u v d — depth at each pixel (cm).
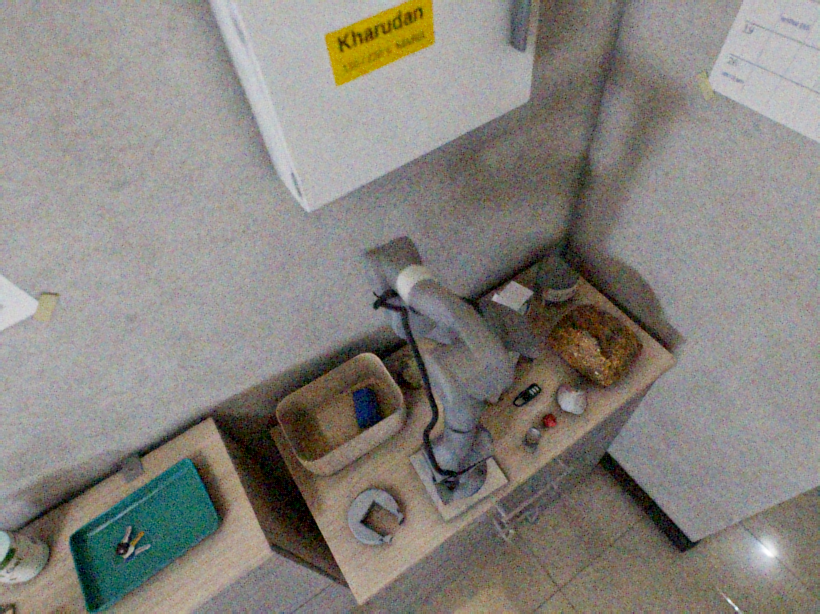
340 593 121.4
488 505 86.5
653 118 82.2
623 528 156.6
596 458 144.1
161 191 54.2
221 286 68.2
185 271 63.1
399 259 61.6
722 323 92.2
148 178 52.5
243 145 56.1
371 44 46.9
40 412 65.0
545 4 67.3
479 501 86.3
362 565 82.8
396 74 50.8
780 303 79.7
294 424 96.3
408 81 52.2
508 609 146.9
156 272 60.8
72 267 54.2
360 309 90.6
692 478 127.0
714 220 82.3
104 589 70.0
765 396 92.3
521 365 101.4
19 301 53.3
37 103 42.8
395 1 45.4
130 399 72.7
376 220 77.2
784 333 81.9
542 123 84.3
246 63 44.3
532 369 100.7
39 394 63.0
